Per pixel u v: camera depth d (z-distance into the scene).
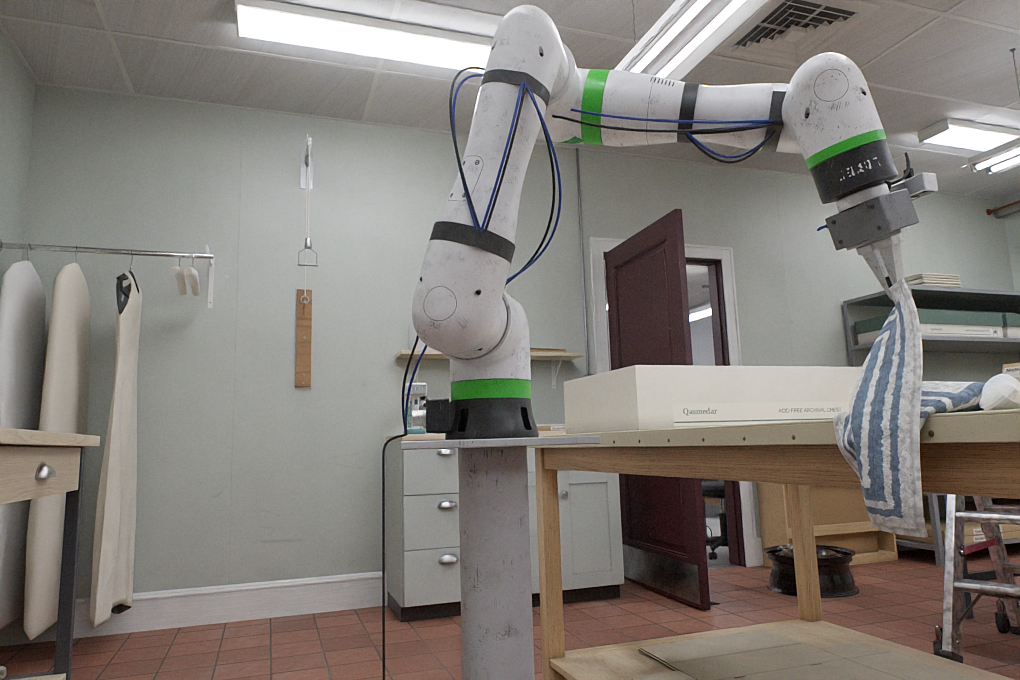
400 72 3.591
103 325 3.513
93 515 3.369
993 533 2.813
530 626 1.091
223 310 3.711
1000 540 2.820
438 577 3.385
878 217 0.921
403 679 2.536
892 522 0.852
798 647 2.081
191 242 3.713
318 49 3.361
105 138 3.654
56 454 1.785
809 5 3.126
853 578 3.734
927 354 5.328
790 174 5.152
